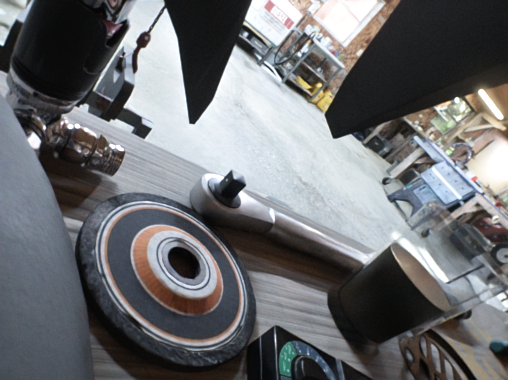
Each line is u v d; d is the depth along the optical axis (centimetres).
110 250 18.7
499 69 7.7
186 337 18.1
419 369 33.9
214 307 20.8
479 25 7.9
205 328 19.3
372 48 10.4
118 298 17.1
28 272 6.8
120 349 16.1
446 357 37.9
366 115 10.4
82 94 19.0
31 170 9.1
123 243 19.6
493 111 900.8
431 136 888.6
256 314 23.9
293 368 19.0
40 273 7.1
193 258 22.1
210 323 19.8
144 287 18.5
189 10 5.4
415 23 9.3
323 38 659.0
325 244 33.9
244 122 345.6
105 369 15.1
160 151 30.0
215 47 6.4
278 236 30.9
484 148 993.3
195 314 19.5
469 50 8.0
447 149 963.8
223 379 18.7
